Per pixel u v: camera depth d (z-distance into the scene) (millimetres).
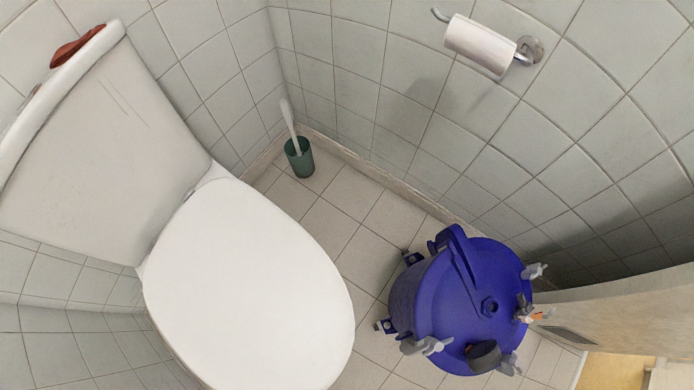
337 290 335
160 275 317
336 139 871
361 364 638
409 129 593
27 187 86
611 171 255
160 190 353
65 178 147
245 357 276
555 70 235
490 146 460
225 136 646
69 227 168
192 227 361
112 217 257
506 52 217
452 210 767
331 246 810
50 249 190
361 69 515
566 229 447
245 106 652
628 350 288
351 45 466
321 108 758
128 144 244
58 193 139
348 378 614
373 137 721
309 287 333
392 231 839
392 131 642
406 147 661
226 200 388
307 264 349
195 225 363
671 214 156
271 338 294
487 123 420
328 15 419
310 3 408
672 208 151
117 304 429
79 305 277
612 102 185
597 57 163
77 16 104
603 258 386
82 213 191
